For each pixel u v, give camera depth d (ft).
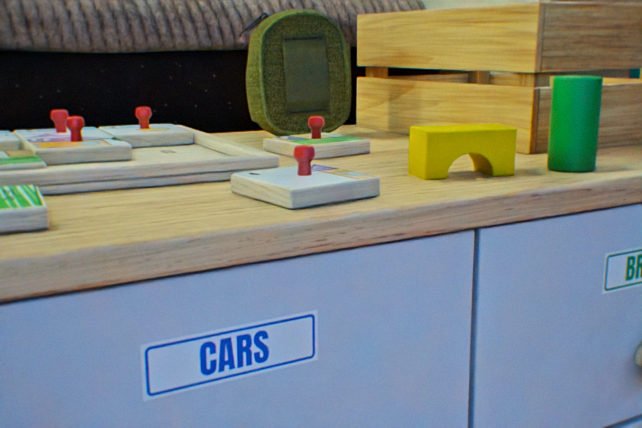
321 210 1.396
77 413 1.218
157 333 1.260
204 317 1.297
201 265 1.241
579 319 1.783
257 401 1.383
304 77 2.349
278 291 1.361
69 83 2.434
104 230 1.250
